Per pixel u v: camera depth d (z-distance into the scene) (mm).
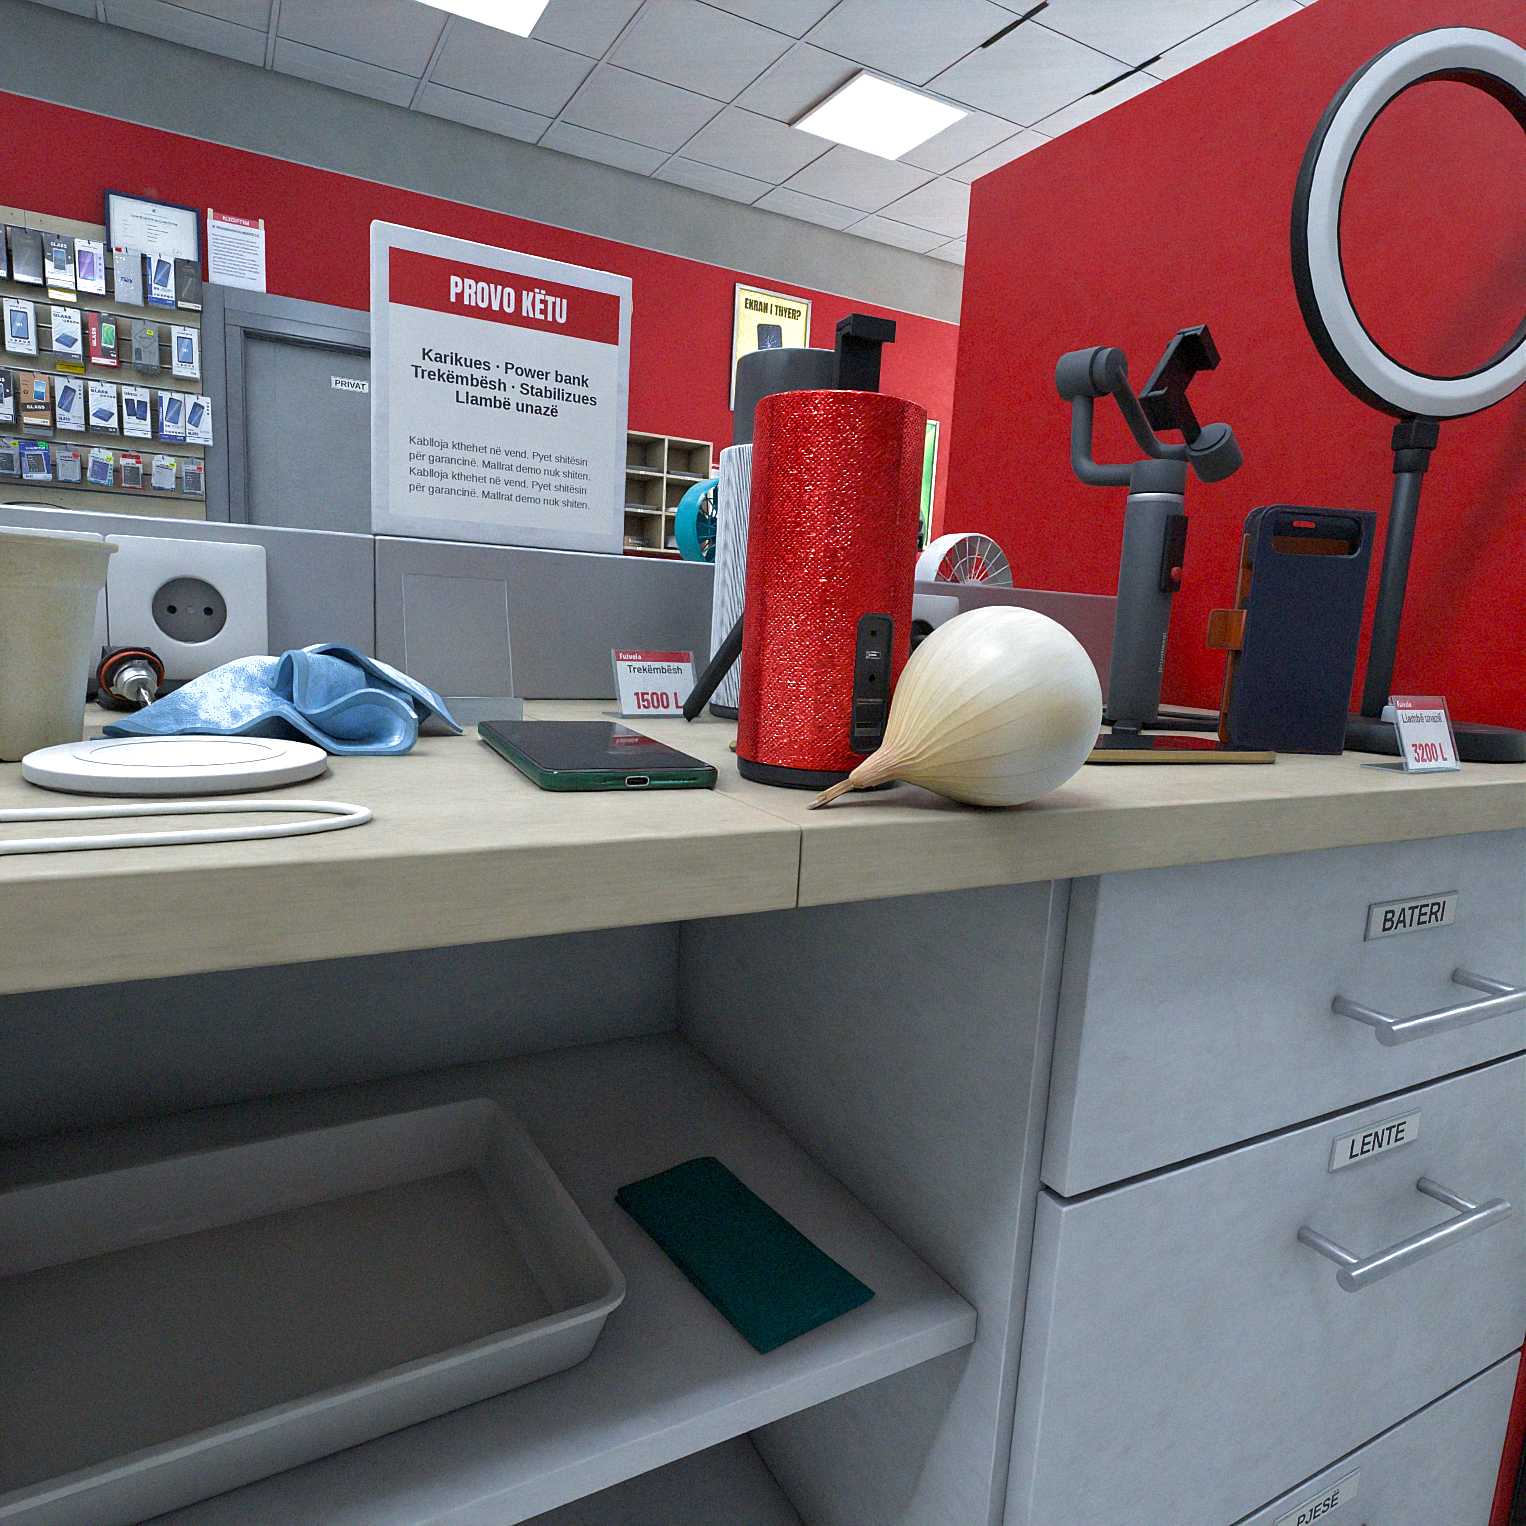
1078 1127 473
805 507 395
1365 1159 609
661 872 319
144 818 300
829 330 5498
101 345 3869
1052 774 371
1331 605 642
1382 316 873
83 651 396
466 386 683
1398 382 702
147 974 253
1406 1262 563
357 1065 721
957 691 364
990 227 1298
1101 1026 469
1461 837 602
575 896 306
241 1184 558
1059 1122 479
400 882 280
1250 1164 549
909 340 5757
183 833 271
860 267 5864
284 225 4184
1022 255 1249
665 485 4918
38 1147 617
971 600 920
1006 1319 499
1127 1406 529
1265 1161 556
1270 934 523
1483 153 802
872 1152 597
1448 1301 697
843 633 400
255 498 4381
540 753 415
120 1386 434
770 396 401
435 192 4710
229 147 4049
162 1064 659
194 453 4144
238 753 375
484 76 4280
